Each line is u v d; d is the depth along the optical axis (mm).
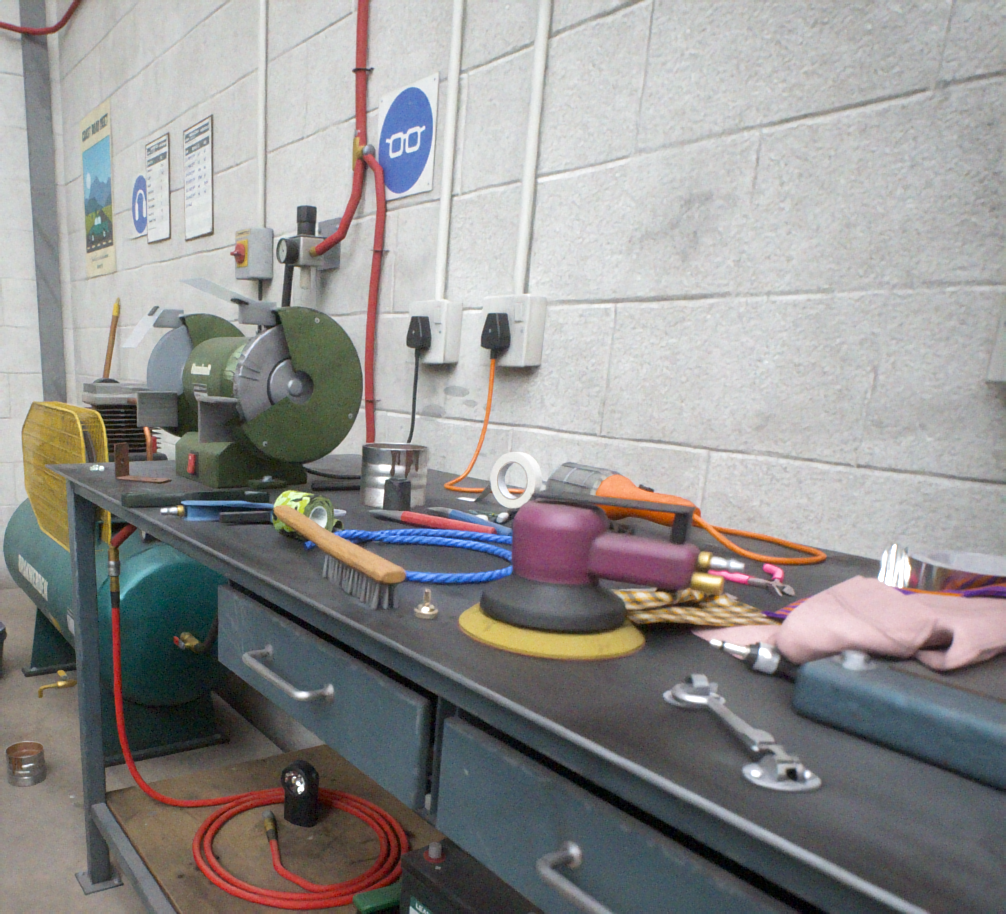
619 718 537
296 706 909
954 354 930
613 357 1326
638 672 619
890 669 533
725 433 1177
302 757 2043
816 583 891
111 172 3231
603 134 1293
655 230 1233
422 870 1256
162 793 1859
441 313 1601
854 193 998
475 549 994
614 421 1339
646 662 641
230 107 2335
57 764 2409
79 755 2466
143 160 2942
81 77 3419
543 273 1427
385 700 755
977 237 900
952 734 471
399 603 777
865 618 563
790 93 1047
